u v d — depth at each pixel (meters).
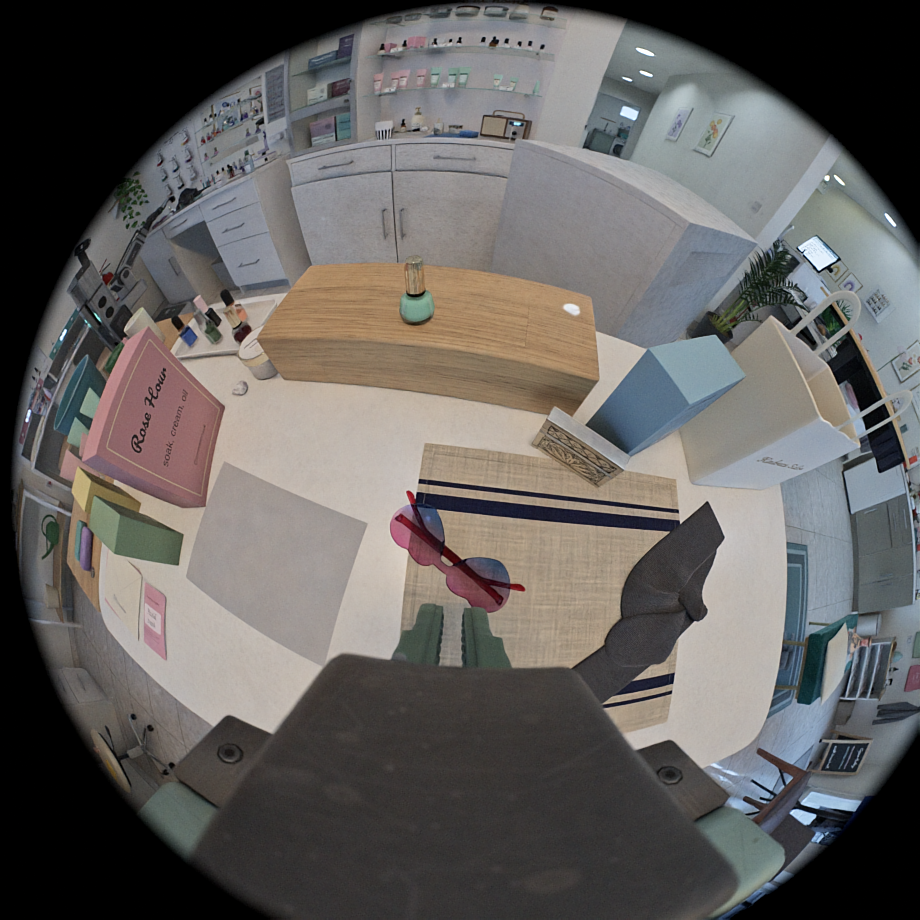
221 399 0.301
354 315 0.263
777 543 0.376
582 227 0.598
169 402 0.184
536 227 0.708
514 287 0.306
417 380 0.320
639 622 0.294
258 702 0.208
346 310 0.264
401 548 0.292
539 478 0.336
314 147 0.528
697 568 0.329
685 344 0.225
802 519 1.399
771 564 0.361
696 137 0.835
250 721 0.195
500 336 0.277
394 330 0.262
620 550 0.326
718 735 0.265
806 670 0.698
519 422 0.354
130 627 0.166
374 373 0.311
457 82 0.386
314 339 0.252
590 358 0.287
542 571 0.306
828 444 0.206
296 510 0.283
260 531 0.268
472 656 0.088
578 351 0.288
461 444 0.334
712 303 1.425
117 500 0.176
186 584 0.226
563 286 0.810
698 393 0.206
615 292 0.679
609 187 0.444
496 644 0.098
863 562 1.306
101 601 0.148
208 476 0.267
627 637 0.289
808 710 0.971
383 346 0.266
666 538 0.336
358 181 0.772
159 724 0.439
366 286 0.278
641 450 0.361
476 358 0.277
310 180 0.700
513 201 0.681
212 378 0.307
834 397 0.230
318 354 0.276
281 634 0.242
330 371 0.308
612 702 0.271
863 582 1.245
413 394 0.344
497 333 0.278
